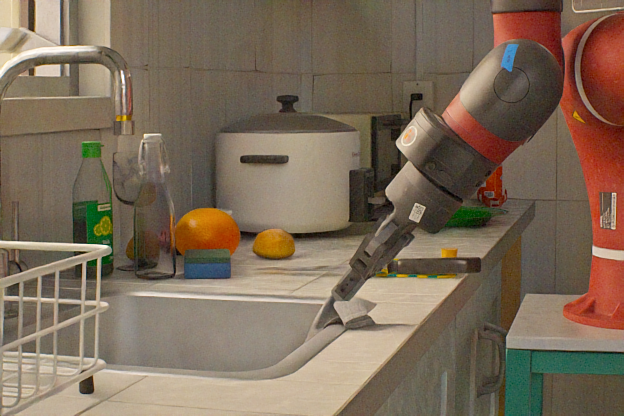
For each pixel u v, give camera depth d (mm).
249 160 2078
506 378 1445
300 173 2100
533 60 1248
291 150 2095
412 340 1298
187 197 2263
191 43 2265
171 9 2163
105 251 1028
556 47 1392
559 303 1657
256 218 2117
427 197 1291
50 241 1728
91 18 1897
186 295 1553
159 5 2107
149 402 1008
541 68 1247
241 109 2560
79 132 1814
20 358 895
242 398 1023
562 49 1412
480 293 1963
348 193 2157
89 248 1058
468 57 2888
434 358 1522
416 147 1270
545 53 1256
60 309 1443
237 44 2526
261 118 2166
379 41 2941
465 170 1277
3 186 1591
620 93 1352
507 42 1275
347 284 1352
